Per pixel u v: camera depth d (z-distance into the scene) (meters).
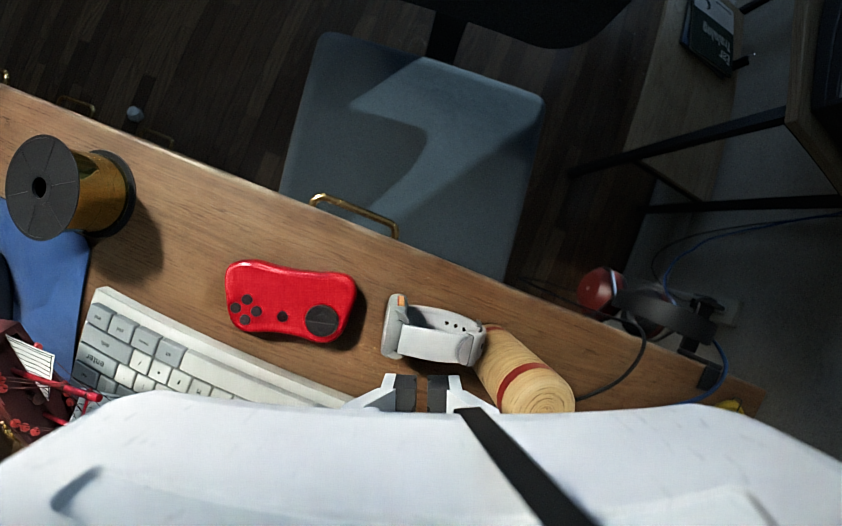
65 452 0.052
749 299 0.647
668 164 0.789
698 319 0.340
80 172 0.184
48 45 0.807
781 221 0.562
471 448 0.069
